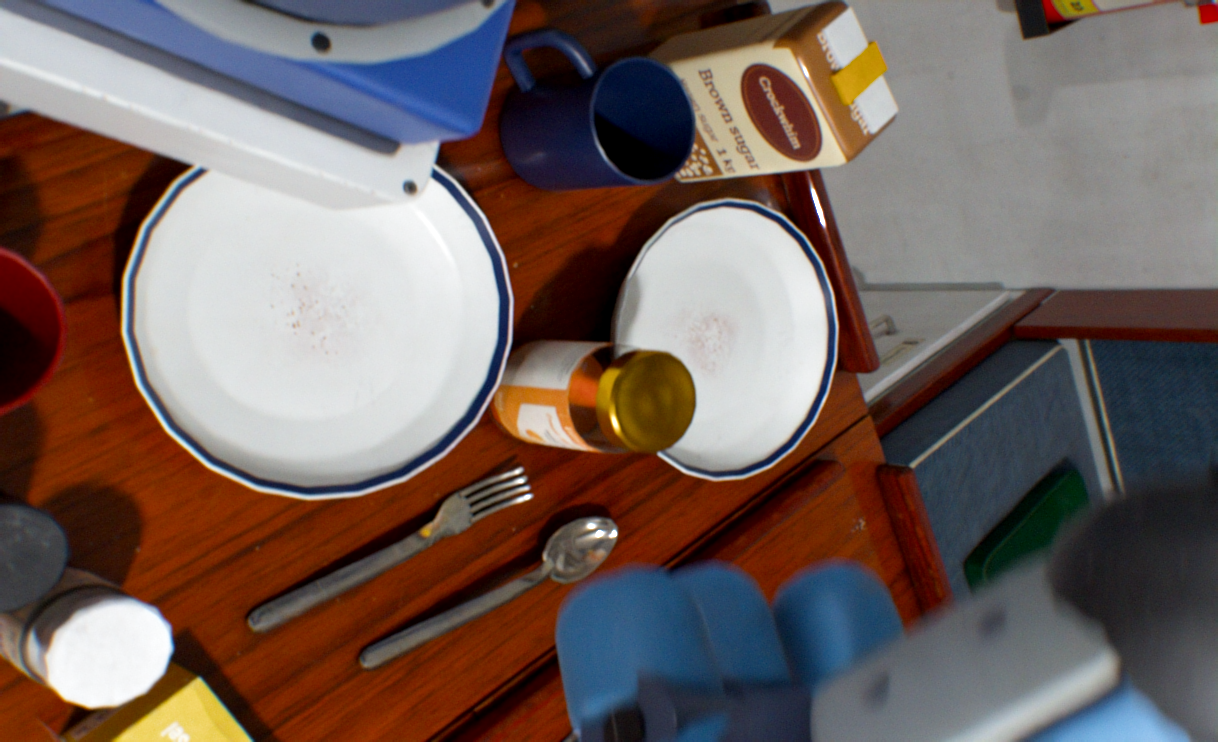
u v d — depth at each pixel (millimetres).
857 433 982
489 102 728
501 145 735
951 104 1827
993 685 70
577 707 114
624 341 798
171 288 599
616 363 661
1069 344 1843
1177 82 1583
